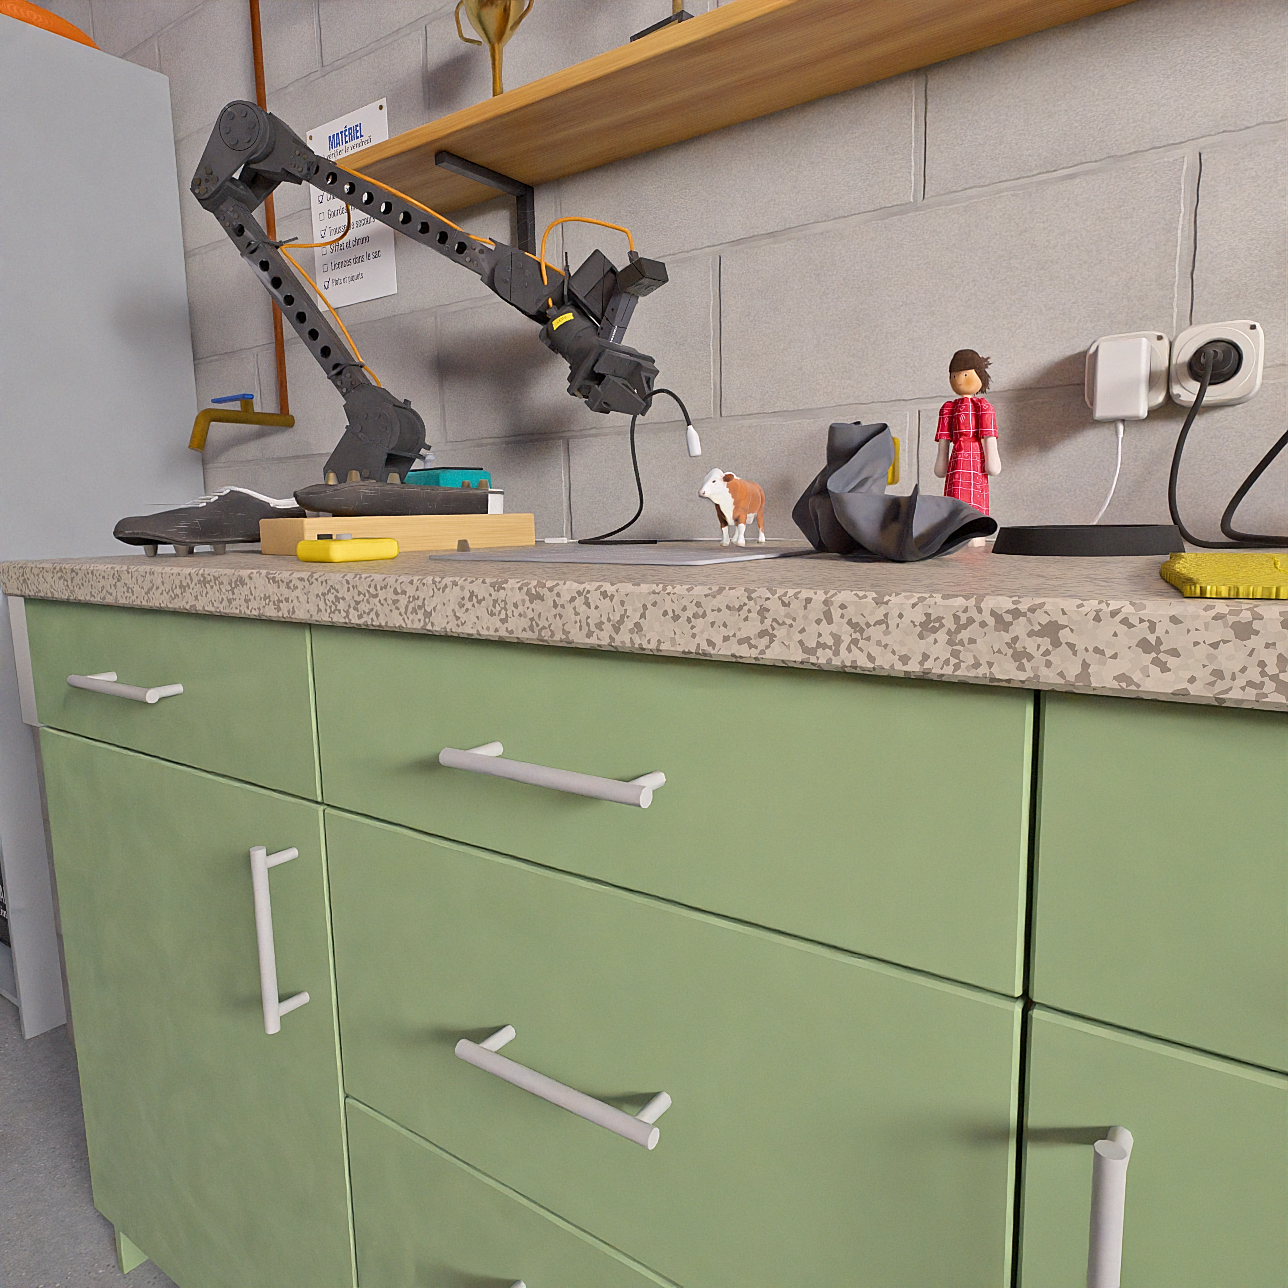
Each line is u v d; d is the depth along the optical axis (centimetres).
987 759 40.4
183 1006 89.8
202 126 171.9
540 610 52.4
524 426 133.9
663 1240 55.6
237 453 178.8
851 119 100.1
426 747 63.0
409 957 67.1
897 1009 44.5
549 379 130.0
